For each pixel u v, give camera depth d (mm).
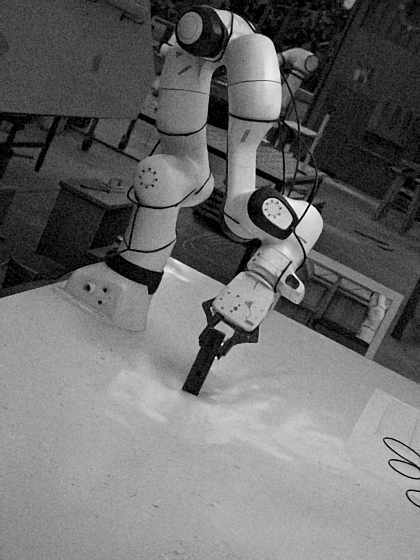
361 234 11531
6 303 2080
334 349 2901
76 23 3938
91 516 1408
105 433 1693
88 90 4526
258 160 5592
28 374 1785
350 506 1847
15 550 1241
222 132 6249
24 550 1251
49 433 1599
